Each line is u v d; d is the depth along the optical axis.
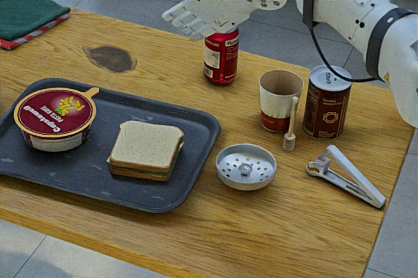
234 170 1.435
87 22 1.806
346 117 1.587
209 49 1.600
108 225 1.342
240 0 1.202
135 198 1.388
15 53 1.705
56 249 2.578
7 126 1.509
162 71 1.677
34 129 1.432
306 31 3.606
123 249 1.308
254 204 1.394
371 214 1.387
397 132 1.558
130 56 1.714
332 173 1.449
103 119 1.545
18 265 2.522
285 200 1.404
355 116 1.590
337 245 1.330
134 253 1.303
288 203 1.399
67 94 1.512
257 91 1.639
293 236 1.341
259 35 3.566
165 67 1.689
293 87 1.541
